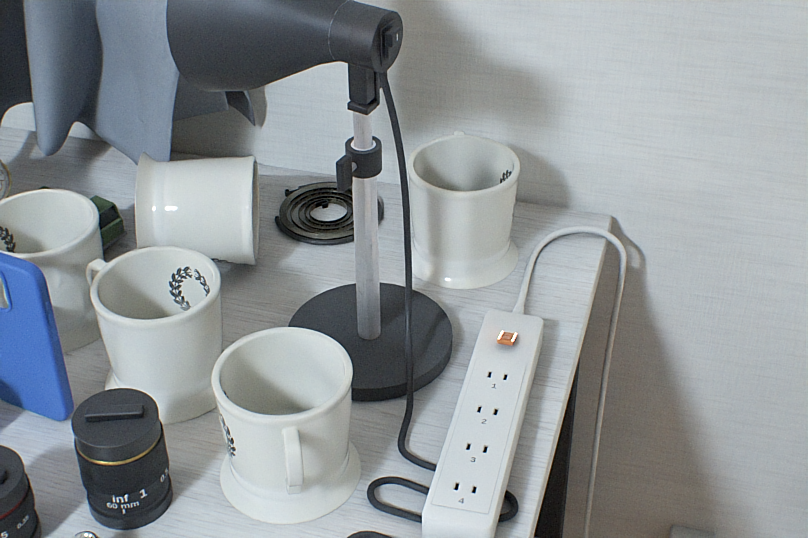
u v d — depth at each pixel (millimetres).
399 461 956
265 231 1201
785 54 1090
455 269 1124
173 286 1031
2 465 867
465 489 890
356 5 878
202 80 920
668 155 1178
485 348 1020
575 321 1089
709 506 1426
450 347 1043
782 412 1319
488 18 1146
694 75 1124
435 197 1081
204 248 1107
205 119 1300
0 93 1291
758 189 1173
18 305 929
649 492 1439
